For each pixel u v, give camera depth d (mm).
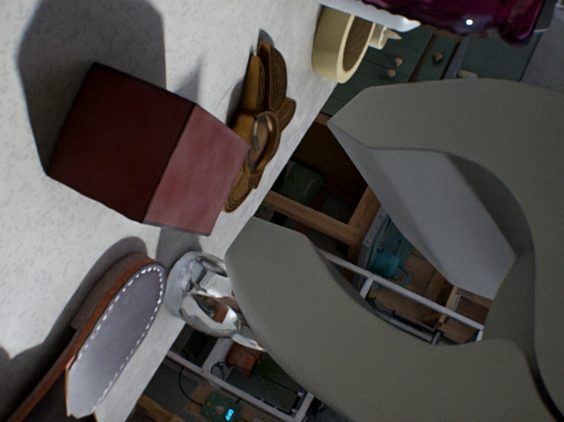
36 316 245
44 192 216
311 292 107
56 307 259
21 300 229
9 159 188
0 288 212
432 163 114
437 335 2211
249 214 484
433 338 2239
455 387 79
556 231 84
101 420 369
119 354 318
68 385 275
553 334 75
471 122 107
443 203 127
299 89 460
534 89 102
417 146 113
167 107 198
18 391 254
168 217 216
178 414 2357
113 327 297
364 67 2485
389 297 2506
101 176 203
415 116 120
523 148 95
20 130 187
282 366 103
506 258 130
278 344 104
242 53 330
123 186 200
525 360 76
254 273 123
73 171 206
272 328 108
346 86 2433
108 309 282
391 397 84
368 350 91
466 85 116
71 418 251
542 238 84
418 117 119
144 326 337
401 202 140
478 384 78
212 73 307
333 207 2815
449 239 143
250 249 130
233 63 325
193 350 2285
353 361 92
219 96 328
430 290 2543
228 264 134
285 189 2657
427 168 117
